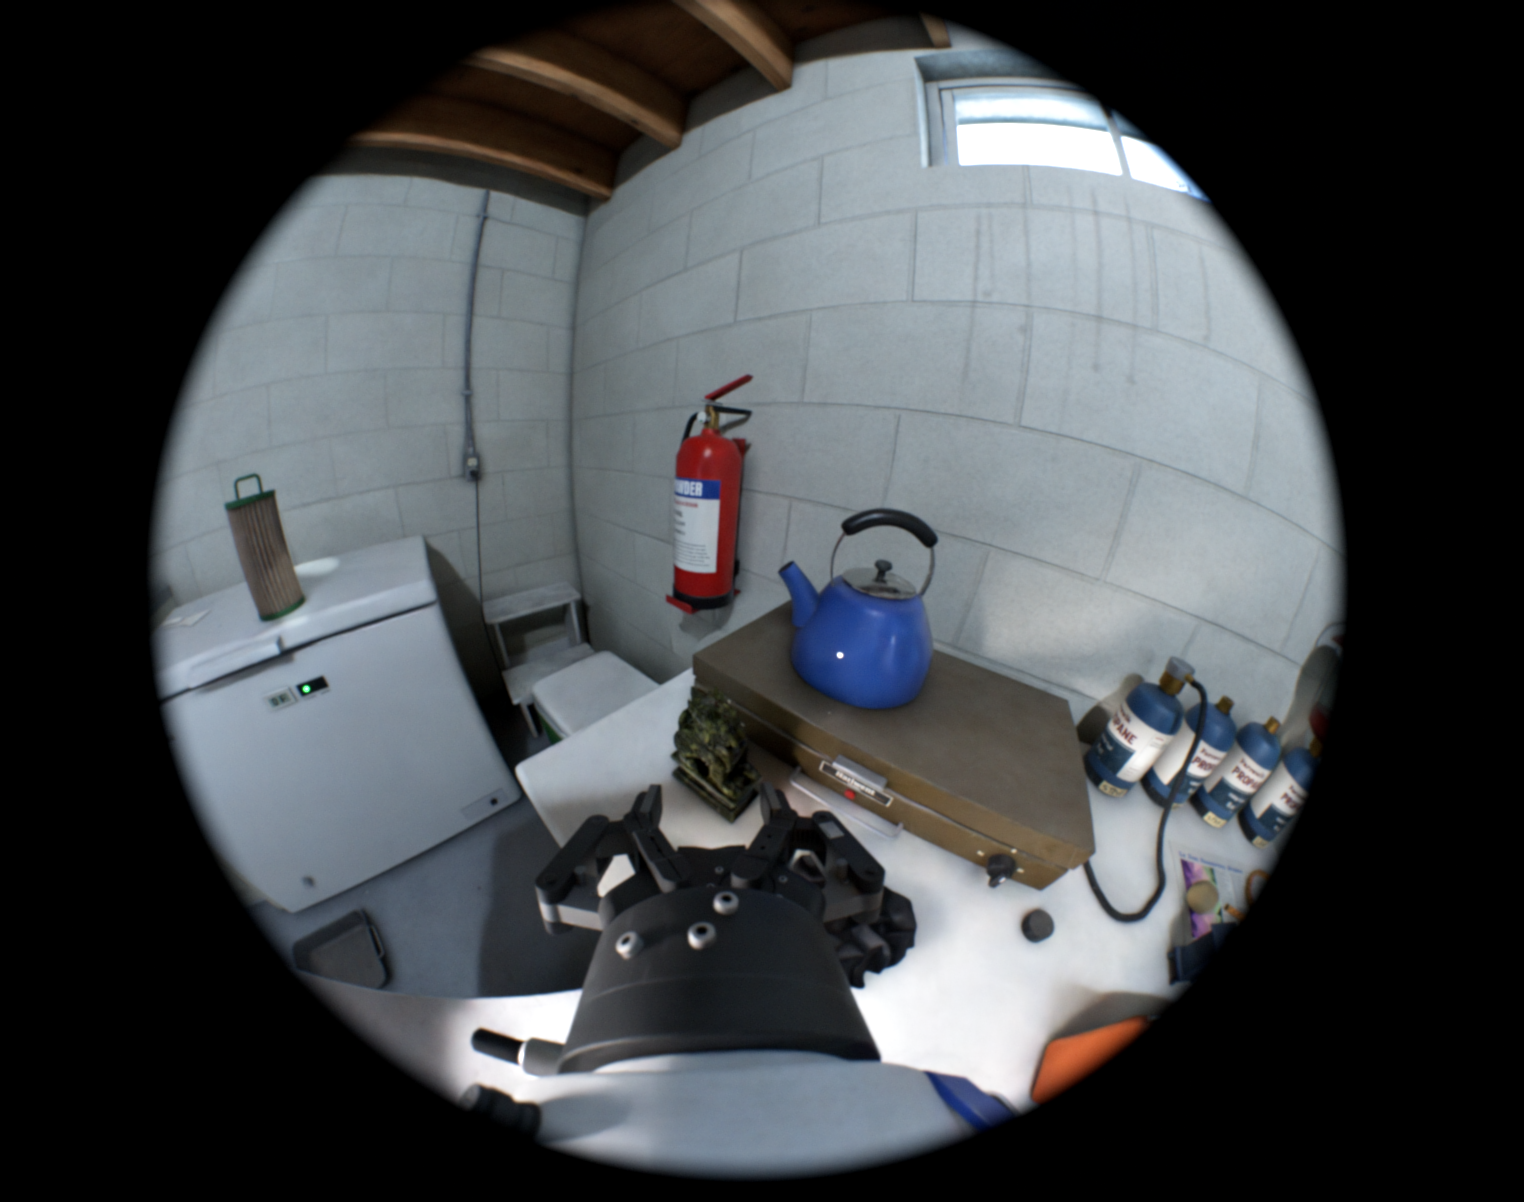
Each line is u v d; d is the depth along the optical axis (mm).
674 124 476
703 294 676
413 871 536
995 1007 117
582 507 1331
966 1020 114
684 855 115
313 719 357
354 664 435
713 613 960
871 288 461
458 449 925
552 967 457
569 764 358
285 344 322
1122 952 106
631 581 1210
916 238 378
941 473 500
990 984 138
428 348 707
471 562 1090
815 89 296
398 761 530
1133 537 324
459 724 661
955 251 352
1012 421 403
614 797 328
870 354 508
